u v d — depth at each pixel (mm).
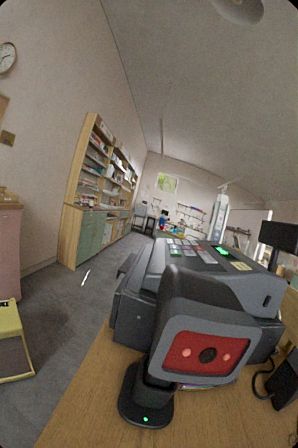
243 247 3787
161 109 3615
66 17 565
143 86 2846
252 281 229
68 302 1457
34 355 681
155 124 4566
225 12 292
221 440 67
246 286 231
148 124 4707
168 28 1206
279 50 559
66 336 1035
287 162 2735
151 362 69
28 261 1467
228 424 92
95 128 2117
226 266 279
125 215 4579
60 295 1493
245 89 1734
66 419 77
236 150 3973
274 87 1229
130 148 4582
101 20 1027
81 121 1859
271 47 626
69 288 1694
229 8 252
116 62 1997
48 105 1141
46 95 1044
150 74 2395
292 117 1431
